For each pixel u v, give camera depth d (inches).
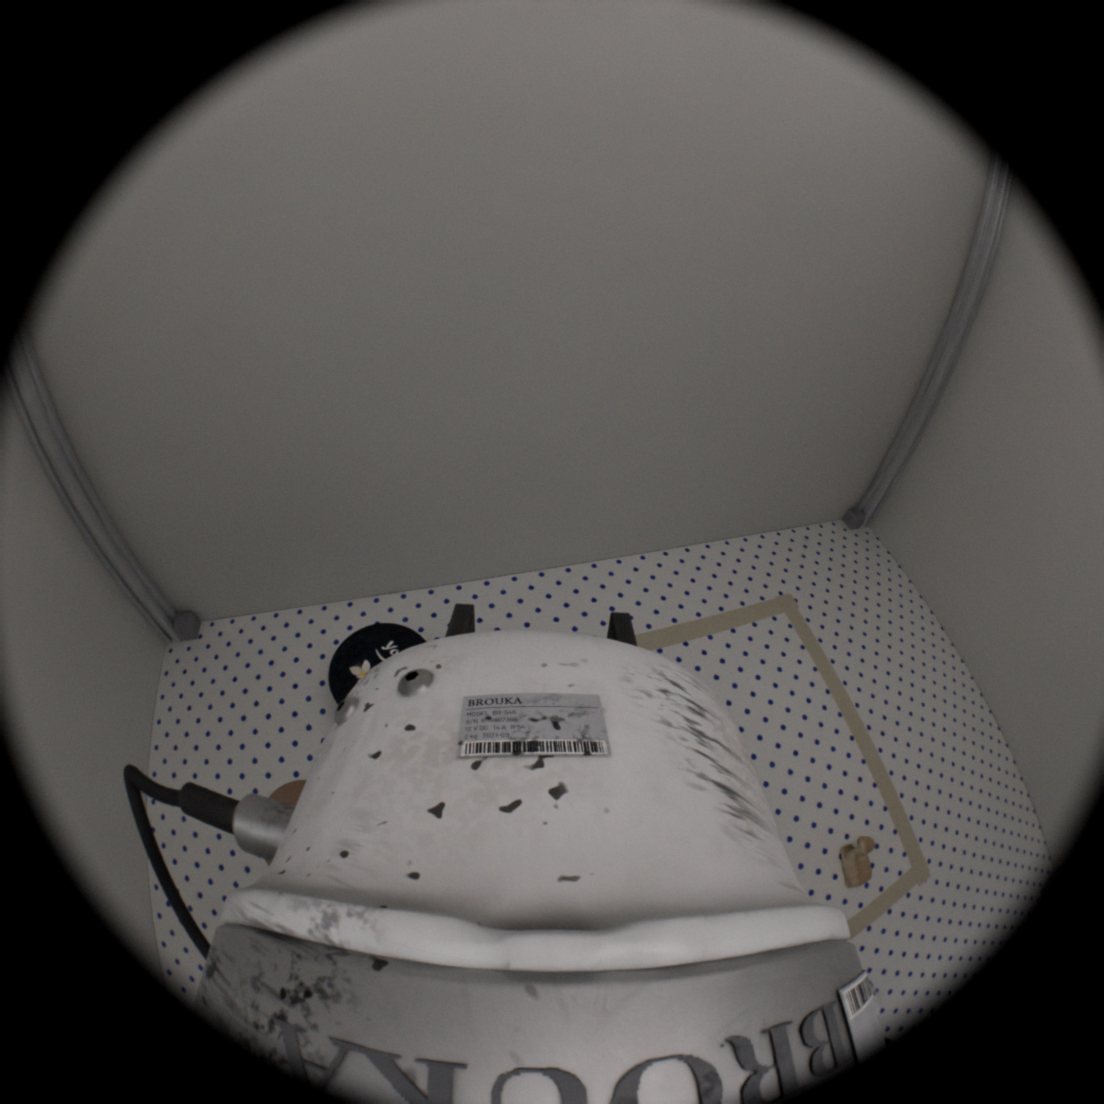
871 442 22.22
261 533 15.68
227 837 11.50
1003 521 16.36
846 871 12.25
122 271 6.55
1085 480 10.45
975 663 18.69
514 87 7.21
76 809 6.65
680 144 9.29
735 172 10.16
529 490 18.38
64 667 8.53
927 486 21.68
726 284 13.47
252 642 17.68
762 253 12.67
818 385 18.02
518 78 7.00
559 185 9.90
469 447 16.04
